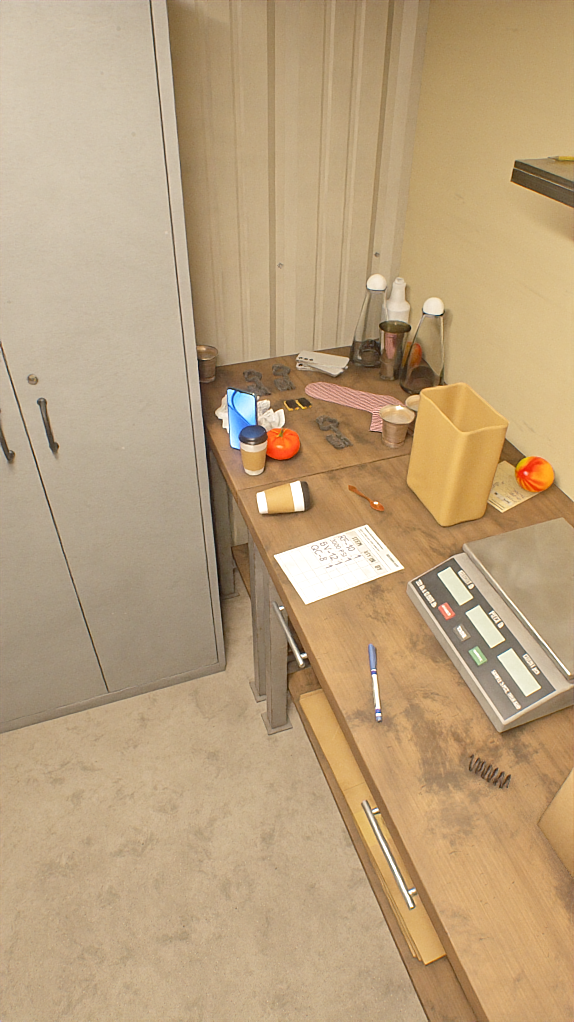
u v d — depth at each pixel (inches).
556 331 52.60
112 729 76.61
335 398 67.38
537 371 55.98
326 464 58.65
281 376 71.12
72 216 43.38
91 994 55.98
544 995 27.90
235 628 88.72
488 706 38.00
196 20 52.78
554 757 36.92
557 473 56.46
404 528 52.10
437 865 32.32
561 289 50.95
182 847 66.24
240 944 59.41
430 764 36.59
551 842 32.93
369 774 36.37
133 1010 55.14
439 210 64.46
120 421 54.77
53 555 61.31
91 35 37.30
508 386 60.38
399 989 56.68
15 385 49.50
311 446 60.81
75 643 69.99
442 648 42.93
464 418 52.81
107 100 39.76
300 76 58.27
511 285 56.65
